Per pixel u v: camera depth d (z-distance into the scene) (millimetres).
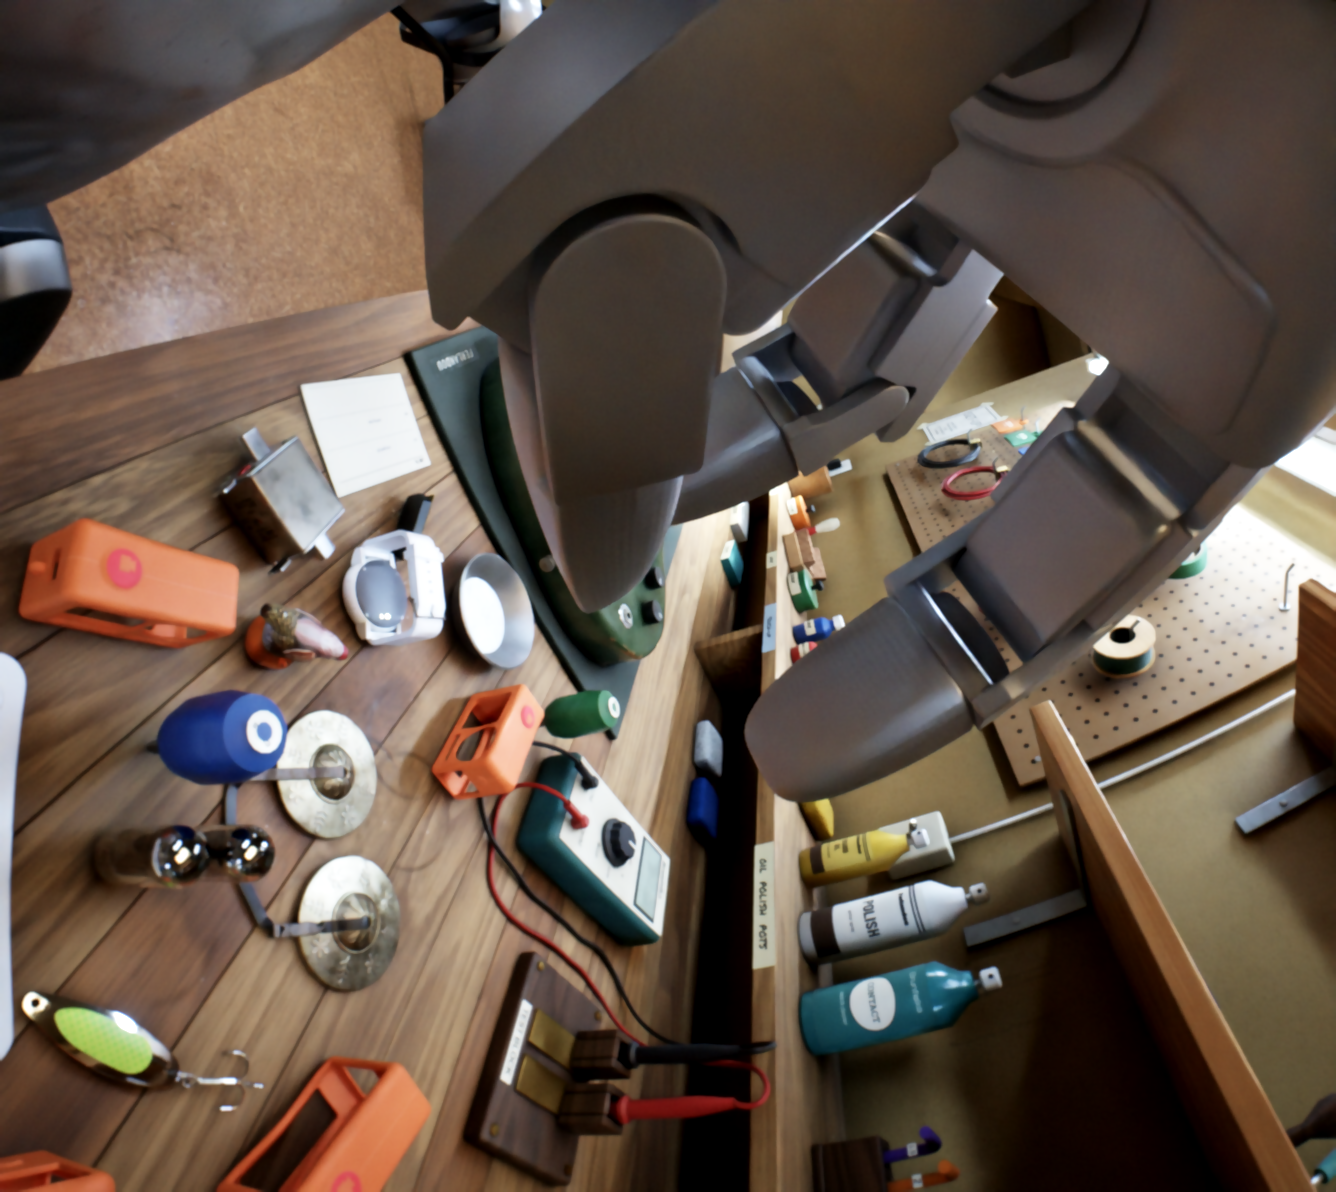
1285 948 336
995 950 434
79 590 129
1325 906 350
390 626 313
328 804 224
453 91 312
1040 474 82
